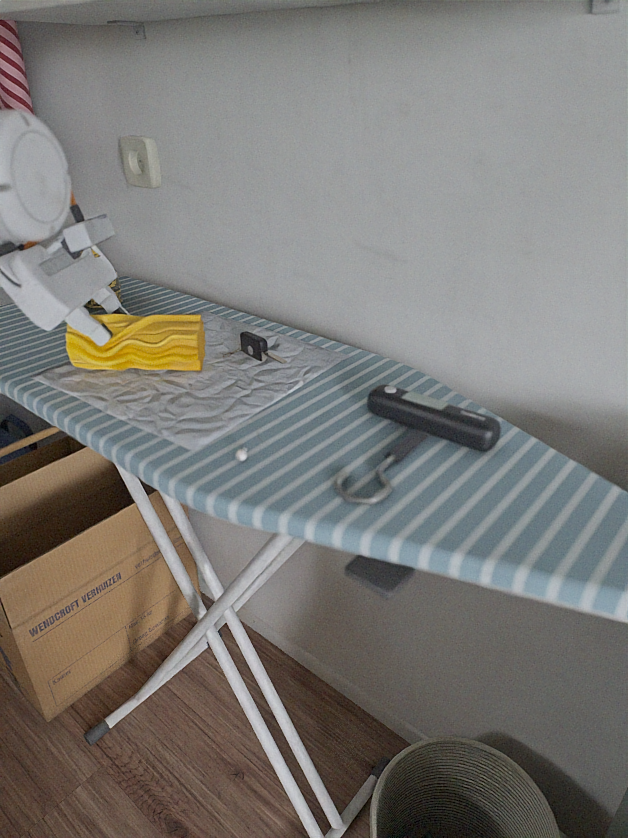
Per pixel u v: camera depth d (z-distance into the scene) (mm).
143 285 1018
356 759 1176
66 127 1146
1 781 1142
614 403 673
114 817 1086
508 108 623
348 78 726
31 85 1166
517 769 916
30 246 684
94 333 662
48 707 1232
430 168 704
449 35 632
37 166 484
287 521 486
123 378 704
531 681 928
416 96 681
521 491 512
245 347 759
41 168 489
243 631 1004
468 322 752
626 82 549
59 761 1175
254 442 582
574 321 666
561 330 679
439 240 733
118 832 1064
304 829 1068
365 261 817
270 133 836
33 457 1563
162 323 702
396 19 661
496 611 917
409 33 658
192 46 865
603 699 850
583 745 910
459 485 520
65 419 627
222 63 842
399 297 804
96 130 1089
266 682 1012
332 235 836
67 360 751
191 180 978
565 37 566
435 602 999
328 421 616
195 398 660
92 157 1130
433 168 702
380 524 475
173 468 544
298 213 860
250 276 977
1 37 976
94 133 1096
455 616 981
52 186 504
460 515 484
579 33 557
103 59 1001
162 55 910
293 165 832
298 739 1030
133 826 1073
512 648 926
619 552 446
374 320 847
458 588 951
